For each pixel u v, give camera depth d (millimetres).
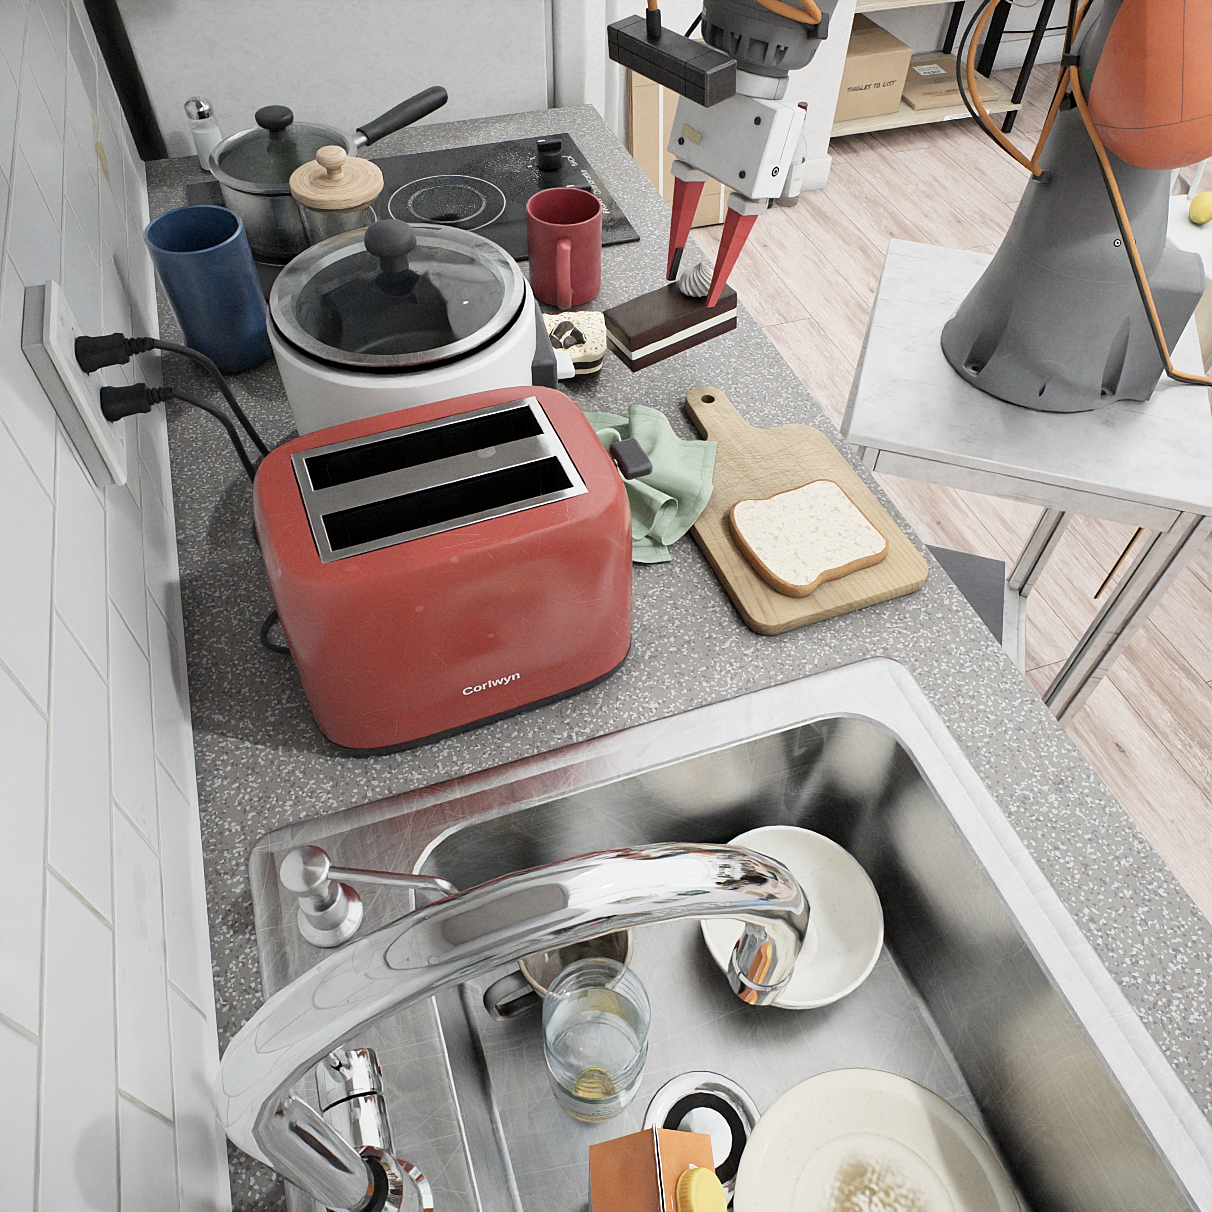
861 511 824
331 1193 386
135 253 1019
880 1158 681
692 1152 509
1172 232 2082
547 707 724
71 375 567
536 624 641
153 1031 477
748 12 720
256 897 621
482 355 755
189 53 1201
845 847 826
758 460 883
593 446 637
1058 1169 632
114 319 824
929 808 692
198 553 816
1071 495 1112
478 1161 560
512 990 676
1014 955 631
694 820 769
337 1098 489
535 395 669
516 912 254
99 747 505
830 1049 732
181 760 668
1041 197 1076
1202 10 836
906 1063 727
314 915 581
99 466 619
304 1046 258
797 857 797
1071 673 1333
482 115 1378
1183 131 895
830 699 731
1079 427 1148
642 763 692
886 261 1376
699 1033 738
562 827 706
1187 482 1090
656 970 768
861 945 749
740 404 959
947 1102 693
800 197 3062
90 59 1052
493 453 629
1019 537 2115
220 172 1046
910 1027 744
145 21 1161
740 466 877
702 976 765
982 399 1179
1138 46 872
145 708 611
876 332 1264
